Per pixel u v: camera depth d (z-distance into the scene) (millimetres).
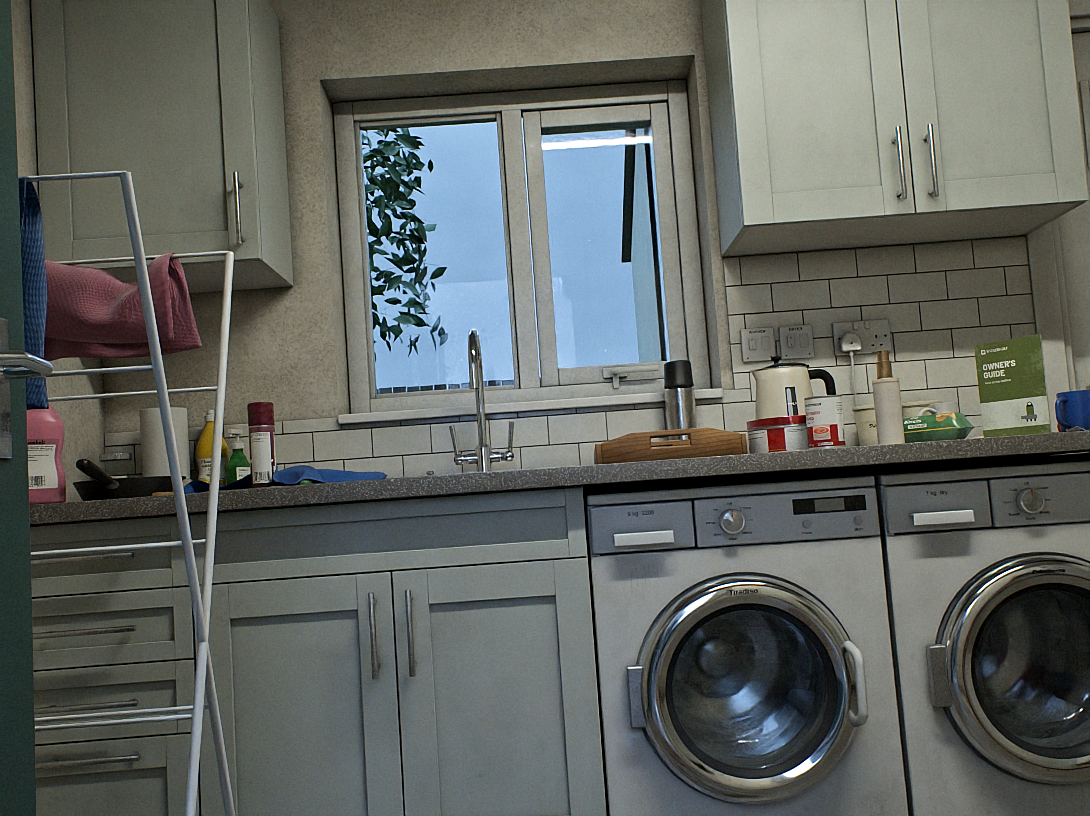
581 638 2133
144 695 2129
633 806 2133
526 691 2132
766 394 2512
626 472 2120
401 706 2121
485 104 2980
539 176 2978
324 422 2741
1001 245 2785
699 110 2821
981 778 2140
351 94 2937
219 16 2505
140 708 2127
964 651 2113
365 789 2115
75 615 2141
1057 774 2096
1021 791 2138
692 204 2959
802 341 2752
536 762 2120
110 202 2475
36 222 1352
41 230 1354
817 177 2486
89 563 2150
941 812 2134
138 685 2130
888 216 2487
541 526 2159
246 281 2684
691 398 2665
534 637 2140
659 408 2747
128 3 2515
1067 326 2779
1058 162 2483
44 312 1343
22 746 1123
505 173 2981
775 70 2507
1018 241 2786
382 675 2125
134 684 2130
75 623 2140
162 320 1725
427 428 2740
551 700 2130
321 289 2778
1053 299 2766
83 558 2099
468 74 2856
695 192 2974
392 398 2912
